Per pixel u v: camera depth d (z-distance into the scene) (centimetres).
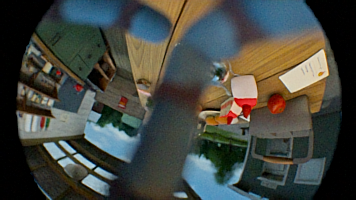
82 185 58.4
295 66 8.3
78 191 40.7
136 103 247.2
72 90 109.5
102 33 92.1
